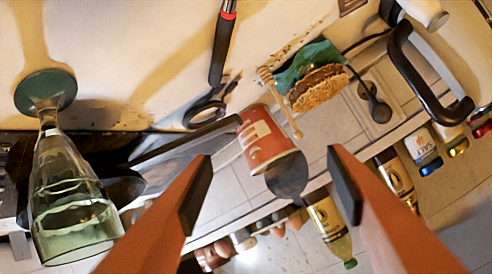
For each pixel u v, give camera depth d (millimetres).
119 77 253
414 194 495
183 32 243
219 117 434
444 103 420
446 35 277
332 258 653
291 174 490
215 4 229
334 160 76
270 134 469
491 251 435
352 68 487
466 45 259
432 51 314
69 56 191
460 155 496
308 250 687
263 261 754
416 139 482
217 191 685
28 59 163
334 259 650
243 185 647
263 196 620
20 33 138
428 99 301
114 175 335
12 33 133
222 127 306
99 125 307
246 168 642
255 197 630
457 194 497
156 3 196
